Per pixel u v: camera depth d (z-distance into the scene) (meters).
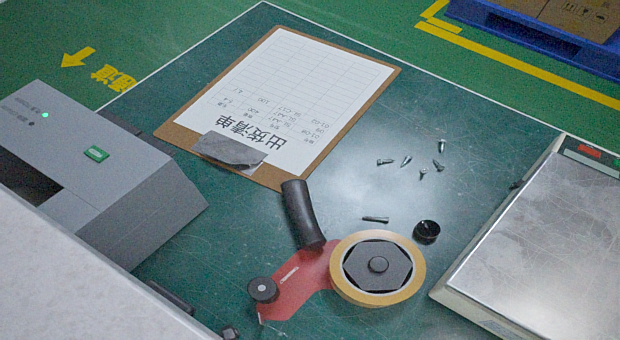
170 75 0.712
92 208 0.415
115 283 0.137
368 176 0.619
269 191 0.607
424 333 0.515
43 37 1.764
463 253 0.522
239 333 0.502
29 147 0.449
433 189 0.609
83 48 1.734
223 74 0.709
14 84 1.643
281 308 0.527
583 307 0.425
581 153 0.568
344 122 0.661
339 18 1.817
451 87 0.699
